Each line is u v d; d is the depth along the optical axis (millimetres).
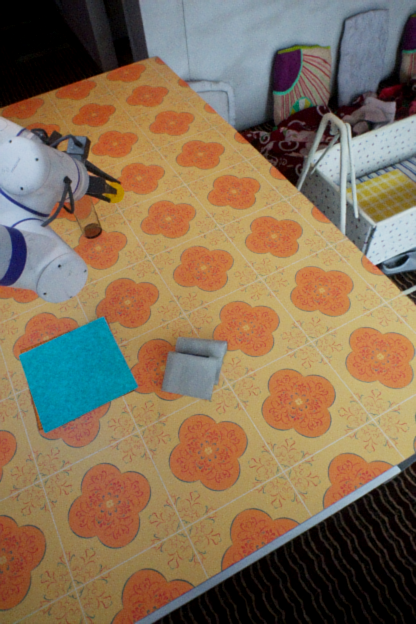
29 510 897
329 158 1858
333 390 992
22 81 3586
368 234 1620
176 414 989
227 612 1466
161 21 2213
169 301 1166
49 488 919
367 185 1974
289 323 1099
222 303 1149
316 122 2751
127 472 926
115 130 1624
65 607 796
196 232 1298
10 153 730
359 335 1064
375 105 2769
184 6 2206
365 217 1587
